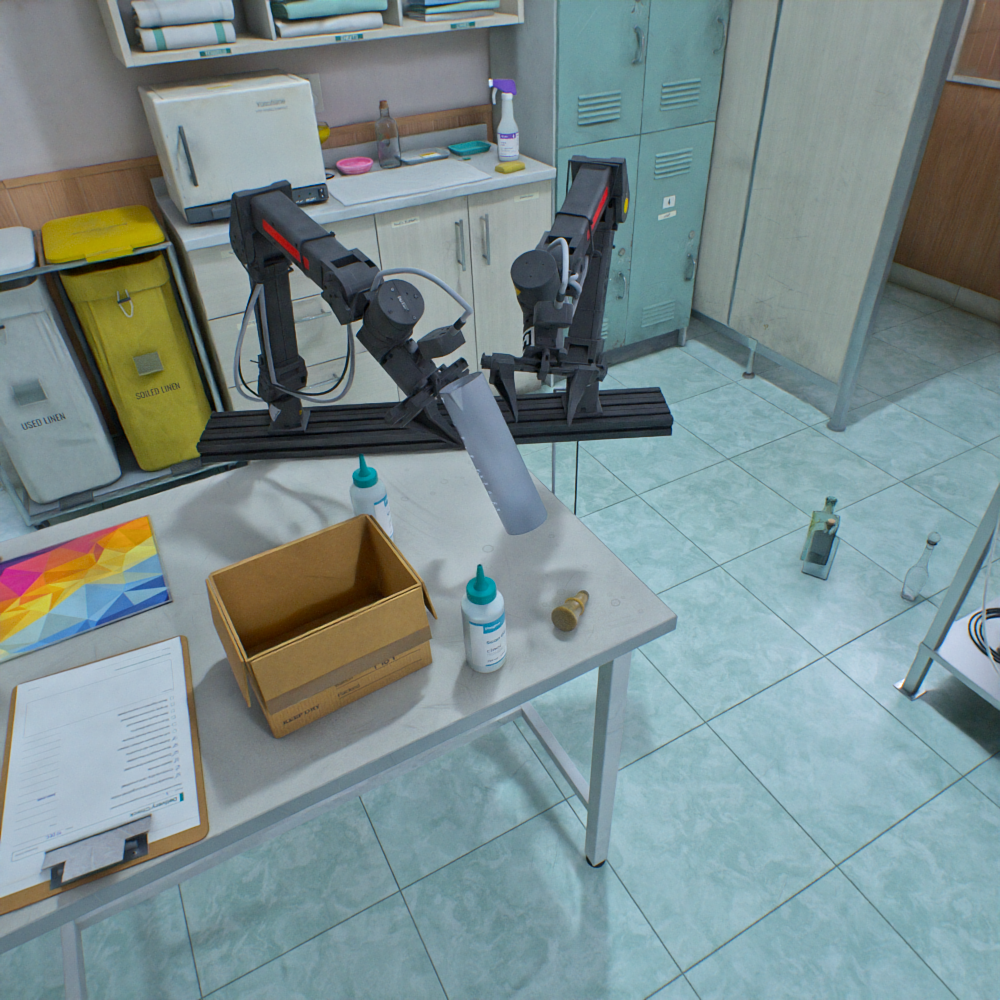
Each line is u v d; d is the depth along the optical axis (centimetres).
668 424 138.2
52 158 220.2
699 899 146.6
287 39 207.3
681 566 221.0
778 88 248.6
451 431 98.8
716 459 262.8
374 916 146.5
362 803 165.7
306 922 146.1
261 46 203.6
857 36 218.8
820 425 277.2
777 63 245.7
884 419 278.7
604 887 149.2
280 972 139.2
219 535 122.3
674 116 262.2
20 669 101.5
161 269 216.4
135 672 99.8
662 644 197.9
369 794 167.2
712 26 250.3
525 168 246.6
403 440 137.7
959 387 294.8
